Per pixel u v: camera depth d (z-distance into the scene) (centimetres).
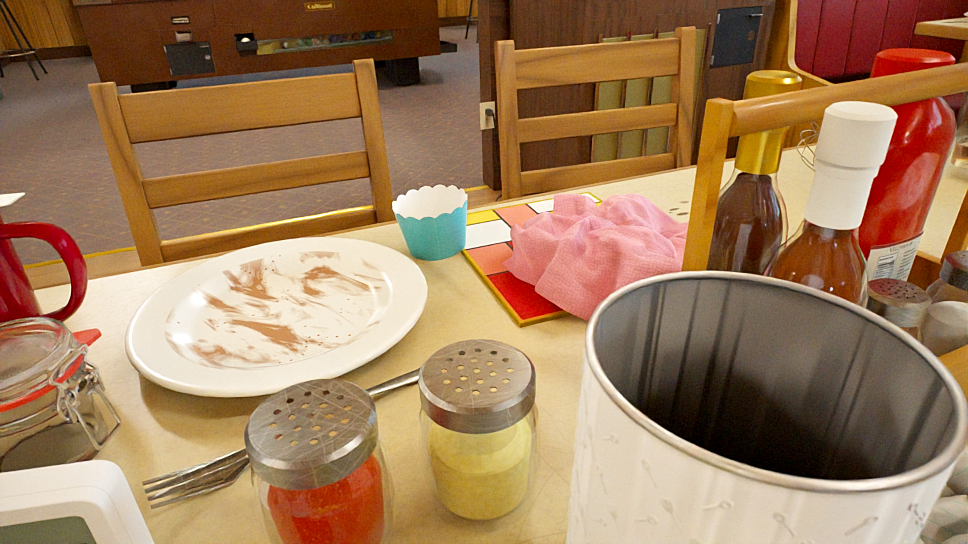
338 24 429.3
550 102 226.8
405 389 41.0
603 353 23.0
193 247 95.5
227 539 31.0
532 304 49.2
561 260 47.1
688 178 74.2
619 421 17.1
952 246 41.9
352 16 430.4
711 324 24.6
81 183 304.1
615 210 55.9
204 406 40.0
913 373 19.5
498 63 109.1
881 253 39.4
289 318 47.8
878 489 14.2
